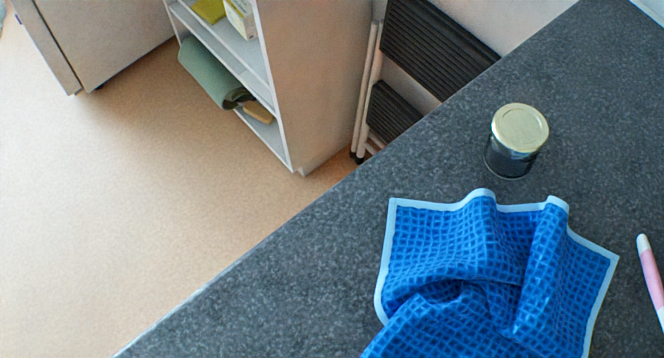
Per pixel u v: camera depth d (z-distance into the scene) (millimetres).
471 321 488
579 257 522
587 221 542
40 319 1442
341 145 1632
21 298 1470
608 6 674
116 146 1685
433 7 1064
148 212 1581
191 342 502
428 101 1328
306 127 1431
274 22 1071
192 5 1374
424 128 596
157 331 508
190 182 1619
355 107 1529
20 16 1351
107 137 1702
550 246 497
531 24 890
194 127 1703
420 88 1319
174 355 497
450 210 549
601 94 610
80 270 1506
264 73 1273
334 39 1243
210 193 1601
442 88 1134
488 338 480
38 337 1418
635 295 504
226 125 1702
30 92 1805
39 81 1825
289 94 1279
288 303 517
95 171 1648
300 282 526
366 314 510
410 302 487
